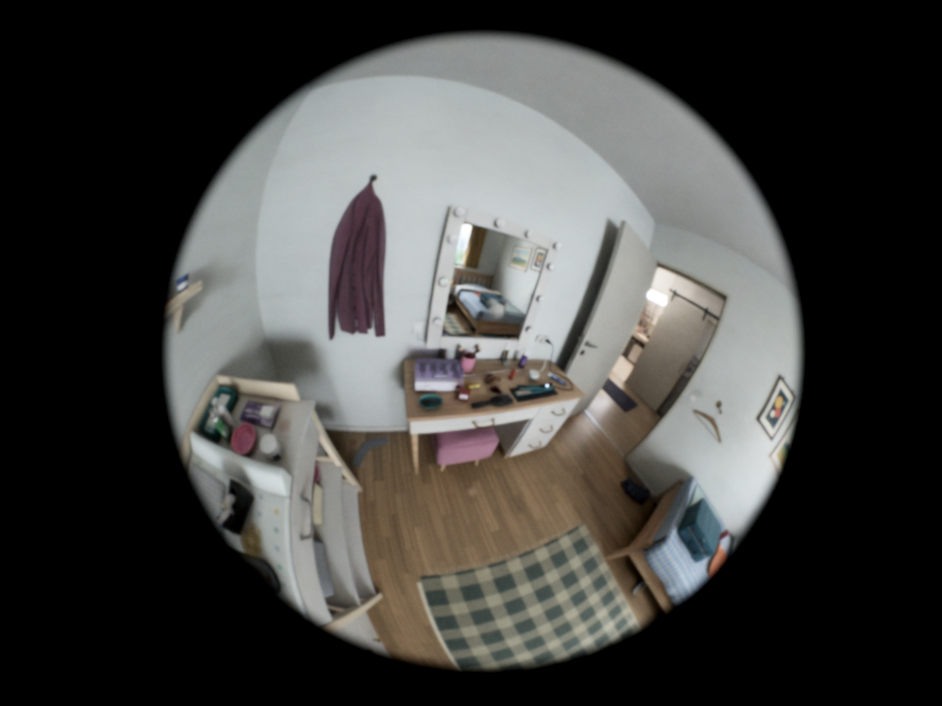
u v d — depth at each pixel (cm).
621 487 122.7
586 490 122.1
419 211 70.2
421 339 107.2
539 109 41.7
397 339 102.0
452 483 115.3
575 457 155.0
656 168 44.2
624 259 104.1
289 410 39.4
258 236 35.2
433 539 75.3
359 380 105.9
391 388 118.1
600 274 127.1
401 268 82.6
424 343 109.7
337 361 93.5
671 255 108.2
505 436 140.2
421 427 81.0
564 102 29.2
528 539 83.8
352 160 41.4
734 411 50.0
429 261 85.8
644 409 253.7
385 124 34.5
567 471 139.8
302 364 83.7
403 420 138.0
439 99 31.7
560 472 138.4
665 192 60.4
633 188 84.4
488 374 116.0
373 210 60.1
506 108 42.1
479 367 120.2
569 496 117.0
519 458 146.9
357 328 83.3
